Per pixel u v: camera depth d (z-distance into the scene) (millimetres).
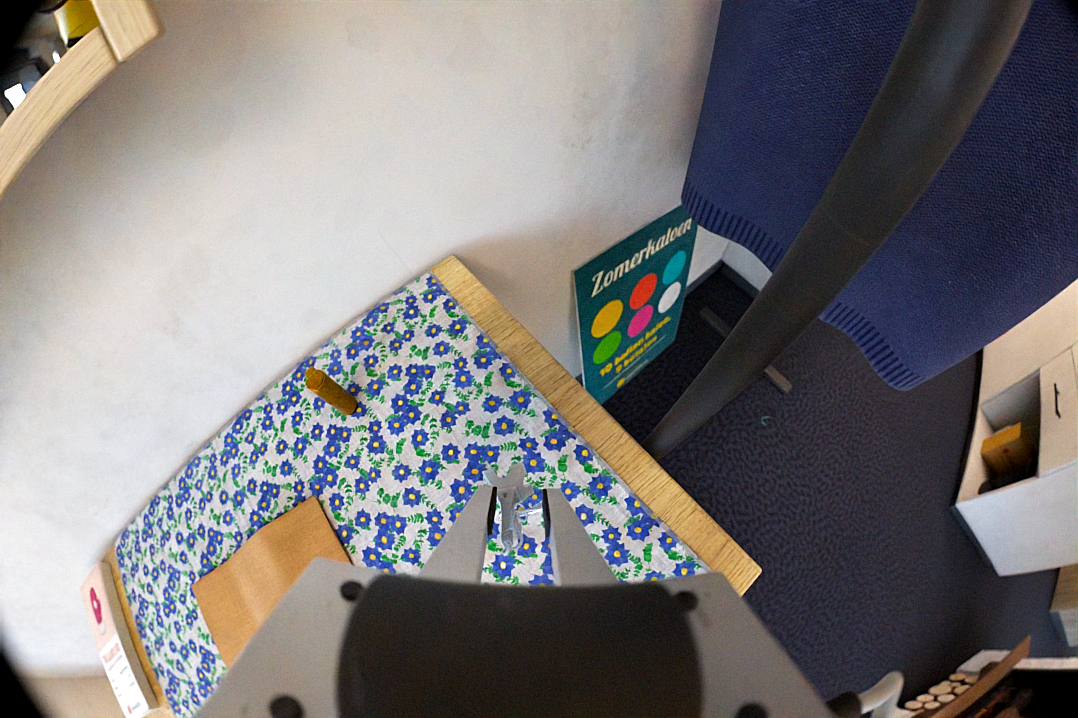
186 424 262
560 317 743
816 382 1170
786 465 1033
